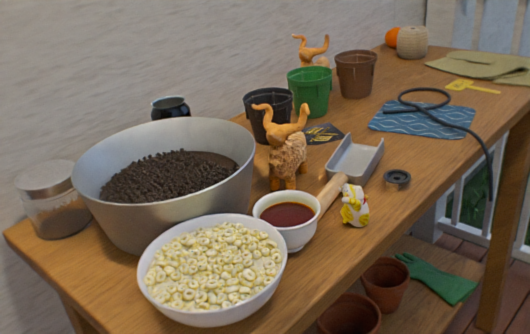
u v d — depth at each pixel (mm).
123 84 815
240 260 522
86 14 735
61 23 712
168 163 730
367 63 973
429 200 697
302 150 744
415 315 1306
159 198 649
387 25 1376
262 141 871
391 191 705
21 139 717
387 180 702
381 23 1350
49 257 649
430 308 1322
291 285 557
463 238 1797
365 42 1318
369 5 1281
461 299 1335
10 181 723
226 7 930
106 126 814
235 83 1004
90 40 751
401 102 962
